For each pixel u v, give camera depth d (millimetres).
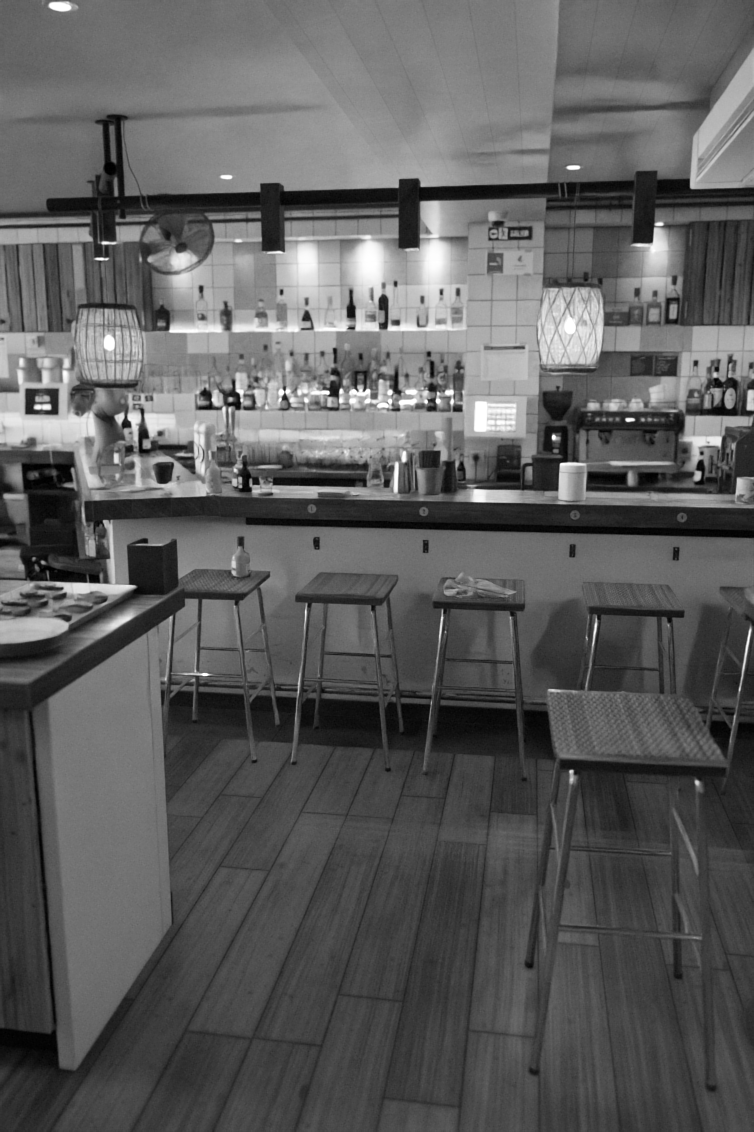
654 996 2354
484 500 3947
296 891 2830
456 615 4107
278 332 6385
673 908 2380
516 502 3887
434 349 6242
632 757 1924
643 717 2158
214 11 2872
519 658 3886
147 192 5762
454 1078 2081
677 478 5949
